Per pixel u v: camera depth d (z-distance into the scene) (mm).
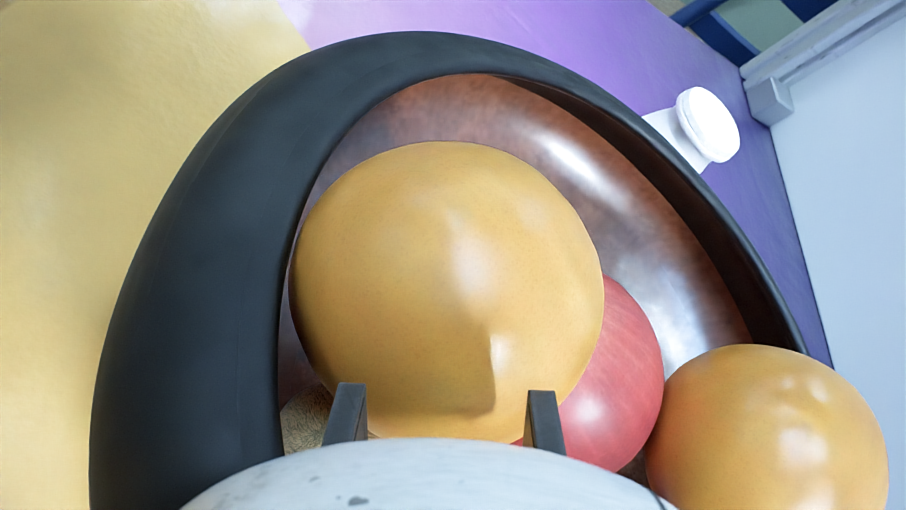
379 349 116
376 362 117
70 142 224
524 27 424
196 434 110
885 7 516
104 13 252
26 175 212
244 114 149
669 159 239
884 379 453
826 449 171
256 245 127
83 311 205
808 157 557
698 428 185
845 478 170
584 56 454
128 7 259
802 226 541
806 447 171
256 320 120
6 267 198
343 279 118
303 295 126
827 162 540
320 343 124
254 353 117
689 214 273
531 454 71
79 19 244
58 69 232
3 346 190
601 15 495
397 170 125
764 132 589
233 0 291
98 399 120
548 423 94
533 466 68
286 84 156
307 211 203
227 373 115
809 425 173
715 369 194
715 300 278
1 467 178
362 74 163
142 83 249
